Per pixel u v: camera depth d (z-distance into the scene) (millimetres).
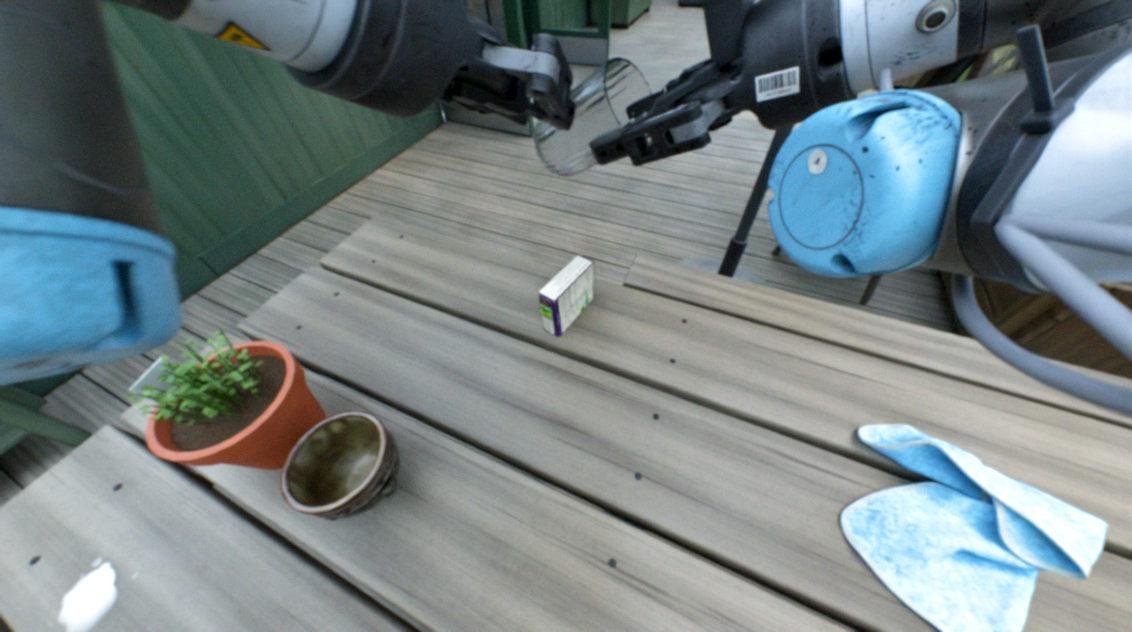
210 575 325
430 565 324
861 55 184
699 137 219
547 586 311
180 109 1429
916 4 164
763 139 2362
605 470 370
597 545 329
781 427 396
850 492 349
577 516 344
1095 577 302
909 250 116
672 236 1763
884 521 321
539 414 412
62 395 1304
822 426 391
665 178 2099
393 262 590
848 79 196
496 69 181
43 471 1130
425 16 148
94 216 68
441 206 1996
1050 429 381
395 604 308
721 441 385
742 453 376
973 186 100
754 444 382
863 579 306
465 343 480
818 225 134
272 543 340
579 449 385
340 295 546
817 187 132
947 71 1119
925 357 773
